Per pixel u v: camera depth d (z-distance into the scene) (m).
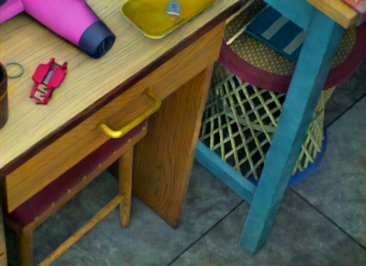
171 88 1.523
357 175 2.227
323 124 2.246
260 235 1.987
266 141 2.064
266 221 1.945
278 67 1.875
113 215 2.092
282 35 1.919
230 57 1.878
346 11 1.418
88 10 1.368
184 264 2.036
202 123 2.160
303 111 1.635
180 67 1.496
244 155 2.229
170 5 1.463
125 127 1.404
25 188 1.356
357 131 2.307
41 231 2.049
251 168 2.126
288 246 2.089
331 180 2.210
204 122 2.149
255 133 2.053
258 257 2.065
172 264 2.033
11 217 1.597
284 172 1.799
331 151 2.262
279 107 1.950
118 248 2.043
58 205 1.674
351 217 2.153
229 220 2.115
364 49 1.933
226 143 2.245
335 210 2.160
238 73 1.873
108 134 1.397
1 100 1.242
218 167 1.973
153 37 1.410
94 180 2.143
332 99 2.362
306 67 1.560
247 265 2.050
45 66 1.342
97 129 1.406
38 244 2.029
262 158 2.103
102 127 1.401
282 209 2.147
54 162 1.373
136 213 2.101
